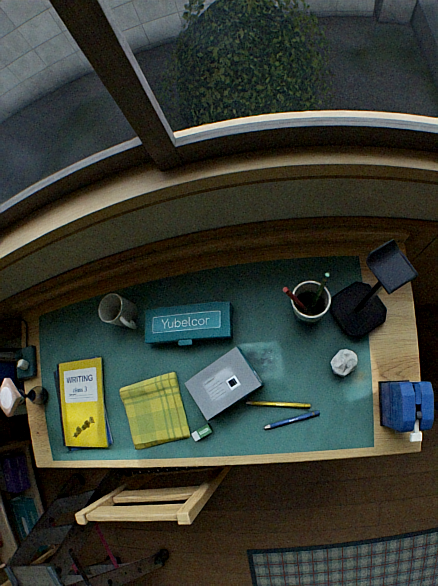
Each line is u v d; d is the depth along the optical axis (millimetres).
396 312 613
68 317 684
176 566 1623
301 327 639
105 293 665
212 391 626
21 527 1452
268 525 1522
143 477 1059
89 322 680
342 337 634
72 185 351
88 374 689
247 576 1587
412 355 625
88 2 90
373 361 636
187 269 639
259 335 650
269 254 619
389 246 353
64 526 1052
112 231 467
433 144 290
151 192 366
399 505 1443
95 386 692
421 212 464
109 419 715
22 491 1535
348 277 611
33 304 676
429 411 506
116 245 527
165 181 358
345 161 331
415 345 620
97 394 695
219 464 705
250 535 1541
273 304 637
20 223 386
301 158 336
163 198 390
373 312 596
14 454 1441
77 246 482
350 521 1480
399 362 630
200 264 635
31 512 1461
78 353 696
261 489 1494
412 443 655
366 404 652
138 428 702
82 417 709
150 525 1593
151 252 594
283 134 303
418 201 426
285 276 624
